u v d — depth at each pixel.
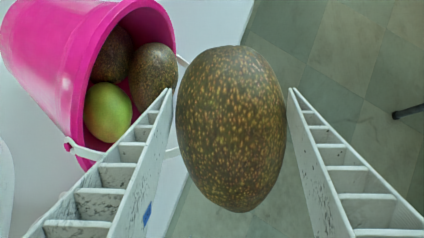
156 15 0.364
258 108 0.145
